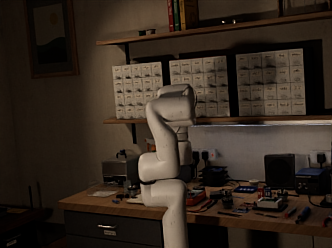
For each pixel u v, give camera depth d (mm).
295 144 2473
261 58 2324
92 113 3139
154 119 1759
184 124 2140
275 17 2443
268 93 2324
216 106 2475
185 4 2525
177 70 2566
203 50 2673
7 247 2706
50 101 3318
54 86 3281
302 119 2246
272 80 2306
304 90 2234
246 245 2688
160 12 2783
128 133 3010
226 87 2433
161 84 2628
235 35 2566
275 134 2521
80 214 2502
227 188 2507
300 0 2369
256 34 2506
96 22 3029
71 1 3094
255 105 2365
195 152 2715
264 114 2348
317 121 2221
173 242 1847
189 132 2784
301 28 2384
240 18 2539
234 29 2482
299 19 2195
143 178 1814
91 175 3211
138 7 2856
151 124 1765
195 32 2473
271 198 2145
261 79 2333
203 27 2655
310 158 2405
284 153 2509
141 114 2721
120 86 2772
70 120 3245
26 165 3521
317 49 2357
